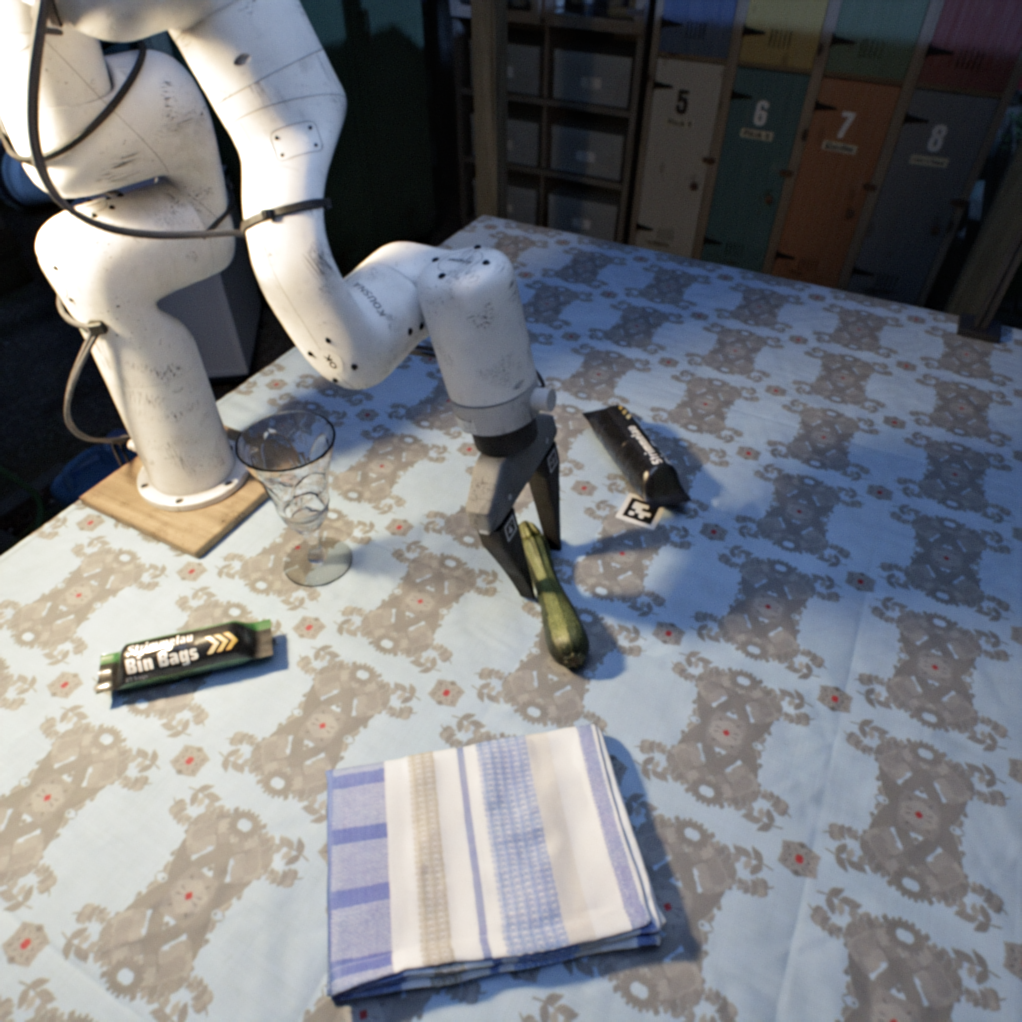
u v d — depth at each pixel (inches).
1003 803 22.48
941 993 18.73
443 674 25.96
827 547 30.62
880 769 23.32
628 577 29.36
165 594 28.63
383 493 33.05
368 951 18.82
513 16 110.33
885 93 94.40
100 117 21.61
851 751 23.79
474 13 70.51
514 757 23.02
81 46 20.47
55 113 20.91
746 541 30.87
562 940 18.91
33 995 18.64
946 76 90.30
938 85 91.82
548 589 27.44
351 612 28.01
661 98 107.69
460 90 122.35
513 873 20.33
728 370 40.69
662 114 109.01
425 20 144.49
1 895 20.42
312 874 20.93
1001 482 33.73
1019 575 29.47
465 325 20.34
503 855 20.85
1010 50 85.88
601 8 104.42
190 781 22.97
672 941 19.67
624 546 30.64
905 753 23.73
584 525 31.56
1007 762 23.48
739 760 23.56
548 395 22.43
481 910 19.71
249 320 102.79
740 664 26.30
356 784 22.32
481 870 20.56
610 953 19.46
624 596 28.63
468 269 20.02
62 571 29.50
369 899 19.76
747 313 45.56
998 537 31.07
